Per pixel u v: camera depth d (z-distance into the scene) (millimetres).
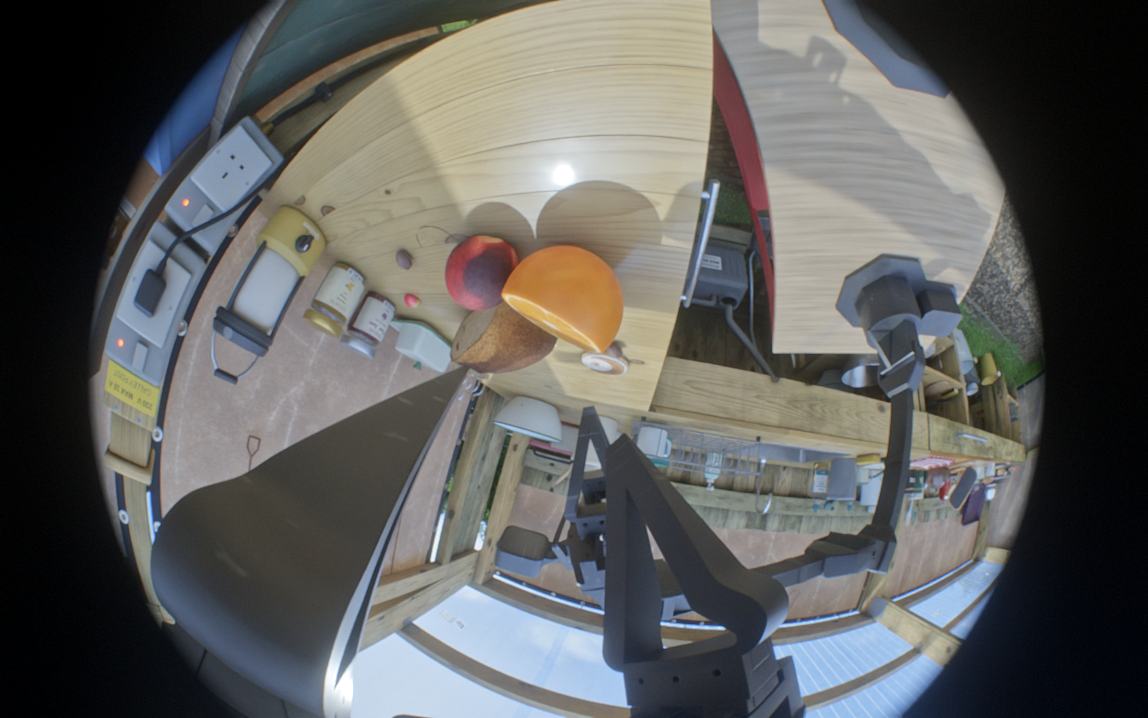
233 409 231
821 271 296
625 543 71
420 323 473
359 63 153
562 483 1290
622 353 375
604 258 224
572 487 187
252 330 175
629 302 276
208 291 154
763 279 1126
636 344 360
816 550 185
